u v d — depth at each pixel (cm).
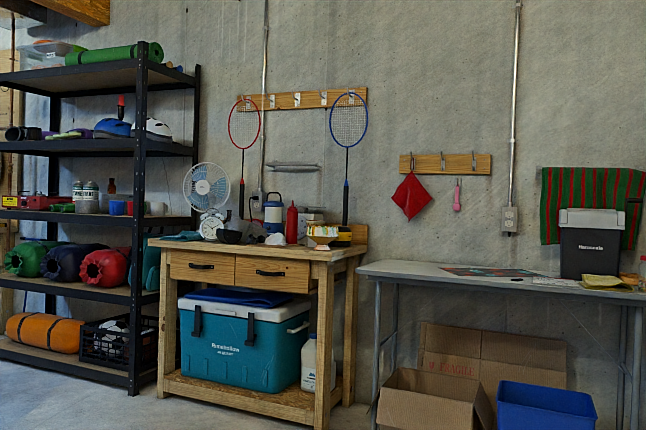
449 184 232.1
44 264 279.3
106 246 308.2
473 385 209.7
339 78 254.1
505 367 217.0
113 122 269.8
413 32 238.8
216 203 284.5
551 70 214.7
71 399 242.1
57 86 314.2
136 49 256.0
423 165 235.1
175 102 296.2
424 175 236.7
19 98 346.6
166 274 245.2
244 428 217.4
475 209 227.4
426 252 236.4
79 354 270.8
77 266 280.7
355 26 250.6
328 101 254.6
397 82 242.0
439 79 233.9
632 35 202.7
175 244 236.5
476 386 209.2
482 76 226.1
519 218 219.9
